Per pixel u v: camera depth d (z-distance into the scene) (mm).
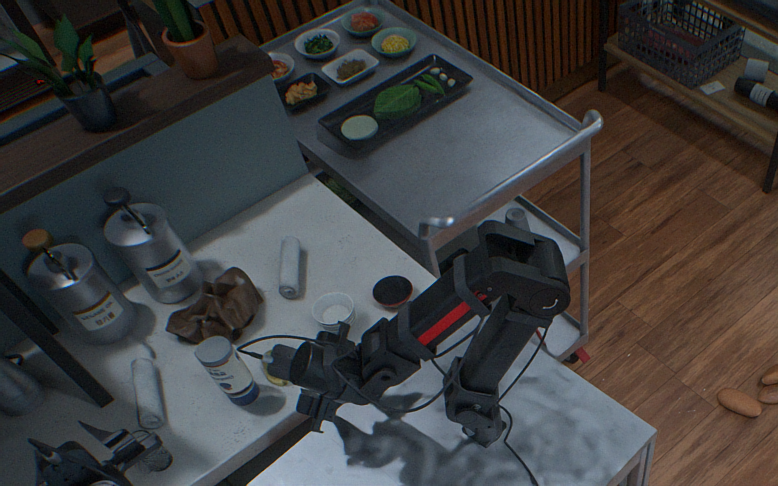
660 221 2708
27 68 2971
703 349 2419
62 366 1146
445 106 1707
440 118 1686
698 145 2914
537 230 1994
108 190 1196
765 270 2586
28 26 2883
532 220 2012
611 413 1206
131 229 1235
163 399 1252
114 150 1224
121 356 1298
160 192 1331
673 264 2603
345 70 1741
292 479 1152
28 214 1195
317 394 1151
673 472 2197
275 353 1011
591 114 1556
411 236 1493
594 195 2779
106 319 1267
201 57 1245
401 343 934
